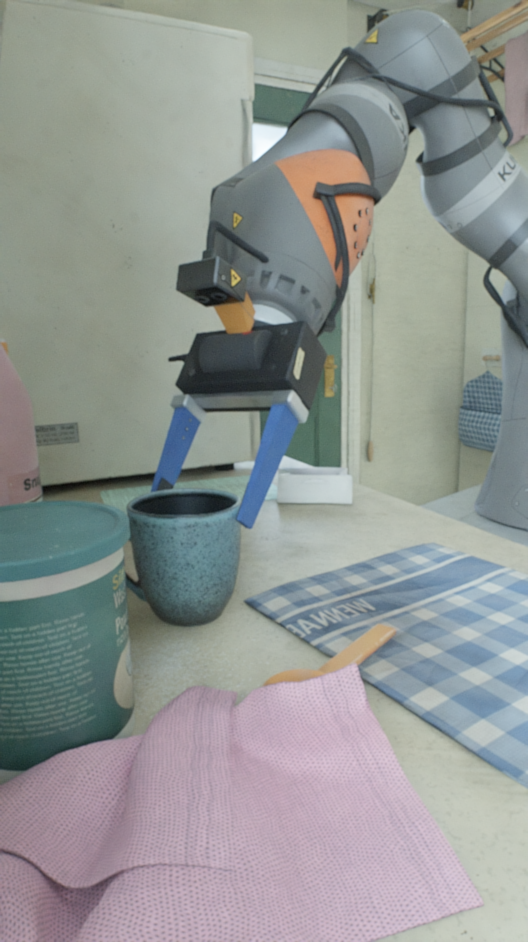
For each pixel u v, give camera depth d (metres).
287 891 0.226
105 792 0.280
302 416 0.493
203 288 0.470
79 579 0.286
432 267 2.579
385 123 0.648
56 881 0.225
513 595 0.495
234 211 0.571
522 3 1.691
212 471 1.003
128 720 0.332
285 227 0.534
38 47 0.744
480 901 0.227
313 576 0.540
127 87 0.800
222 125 0.867
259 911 0.212
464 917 0.223
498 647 0.414
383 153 0.657
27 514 0.344
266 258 0.523
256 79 2.091
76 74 0.770
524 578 0.523
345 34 2.200
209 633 0.456
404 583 0.526
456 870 0.242
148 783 0.264
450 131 0.784
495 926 0.218
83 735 0.301
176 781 0.264
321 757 0.304
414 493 2.778
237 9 2.012
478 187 0.817
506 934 0.215
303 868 0.242
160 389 0.905
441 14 2.286
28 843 0.237
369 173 0.660
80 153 0.792
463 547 0.626
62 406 0.848
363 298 2.458
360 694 0.293
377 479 2.668
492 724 0.331
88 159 0.798
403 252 2.500
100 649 0.302
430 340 2.649
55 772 0.280
